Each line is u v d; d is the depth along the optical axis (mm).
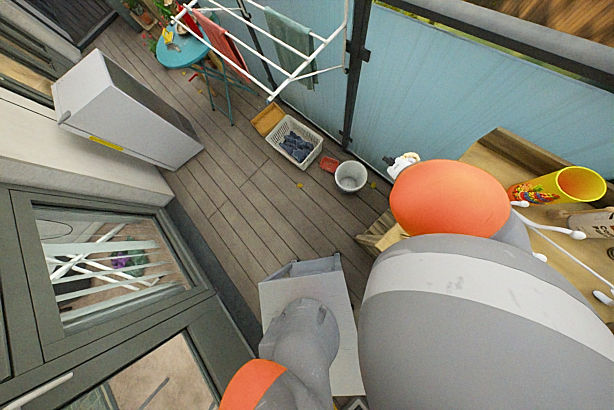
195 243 1646
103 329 805
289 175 1600
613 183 432
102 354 745
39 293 741
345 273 1306
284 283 716
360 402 1073
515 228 214
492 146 525
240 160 1760
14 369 575
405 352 91
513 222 216
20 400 513
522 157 487
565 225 455
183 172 1887
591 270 396
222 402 308
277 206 1553
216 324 1260
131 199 1521
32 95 1611
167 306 1097
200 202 1745
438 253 122
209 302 1358
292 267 1191
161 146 1596
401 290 114
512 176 507
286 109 1786
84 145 1381
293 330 522
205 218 1688
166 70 2386
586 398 63
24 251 803
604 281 385
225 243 1579
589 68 331
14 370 574
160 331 968
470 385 73
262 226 1540
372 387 101
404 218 230
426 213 207
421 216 212
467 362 77
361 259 1304
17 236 820
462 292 96
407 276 120
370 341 109
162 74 2385
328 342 541
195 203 1755
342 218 1406
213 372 1015
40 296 737
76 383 645
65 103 1152
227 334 1266
